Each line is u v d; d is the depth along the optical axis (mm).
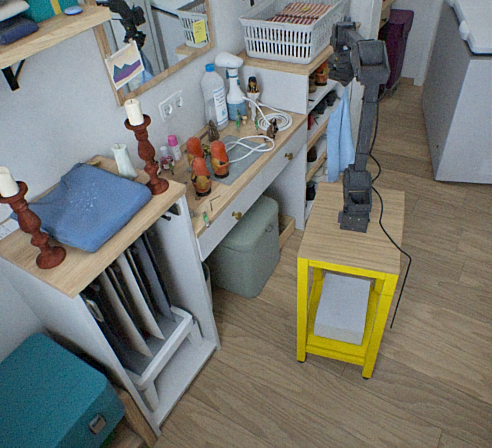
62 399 1155
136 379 1547
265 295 2130
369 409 1676
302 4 2039
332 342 1740
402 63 3441
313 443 1602
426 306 1999
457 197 2536
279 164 1821
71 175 1278
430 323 1931
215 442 1636
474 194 2542
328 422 1653
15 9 807
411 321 1948
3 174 881
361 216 1360
